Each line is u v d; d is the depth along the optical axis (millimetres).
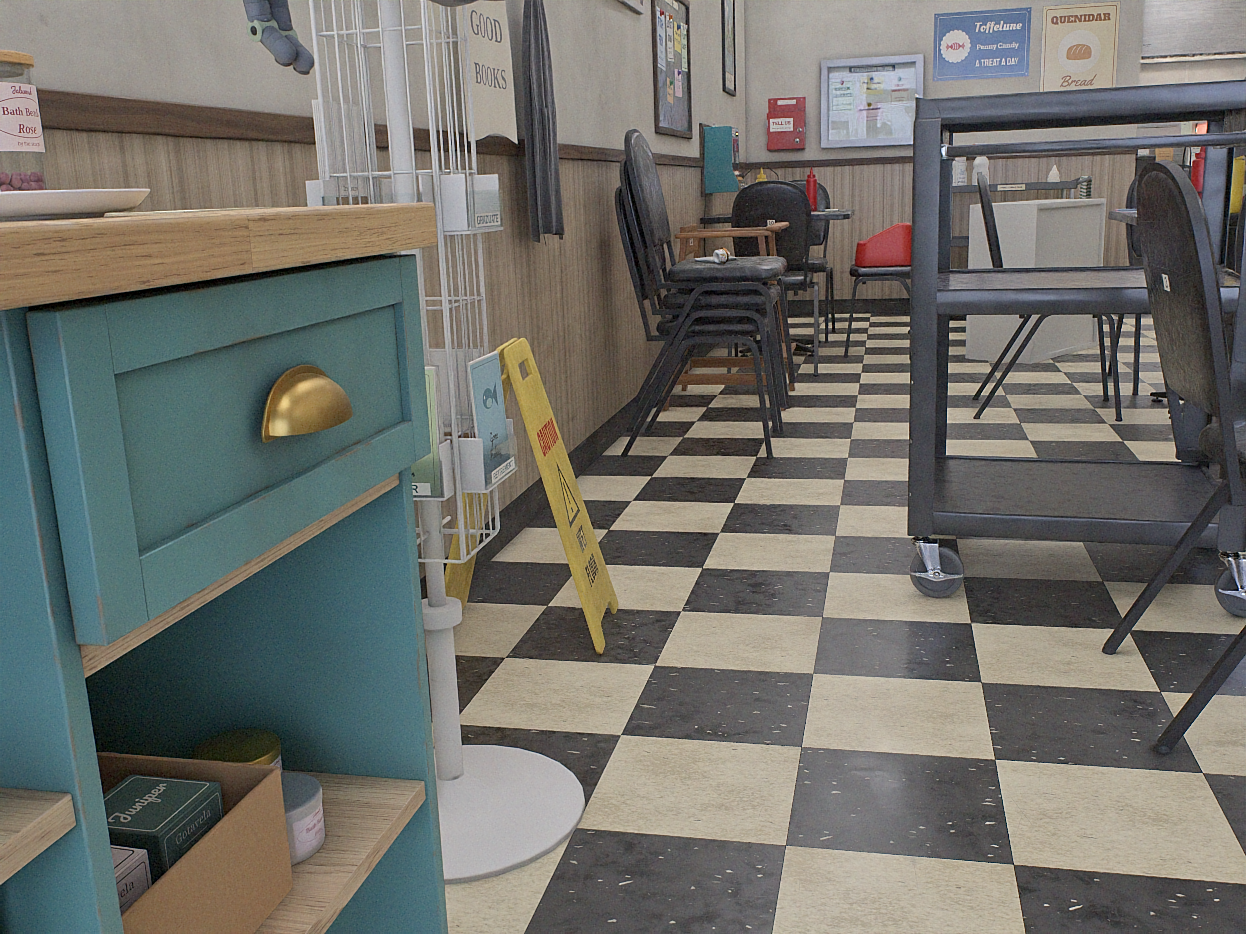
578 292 3820
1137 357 4855
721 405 5005
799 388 5344
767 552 2989
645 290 4039
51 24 1419
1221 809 1716
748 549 3020
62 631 582
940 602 2592
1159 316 2016
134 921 707
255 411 733
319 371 793
